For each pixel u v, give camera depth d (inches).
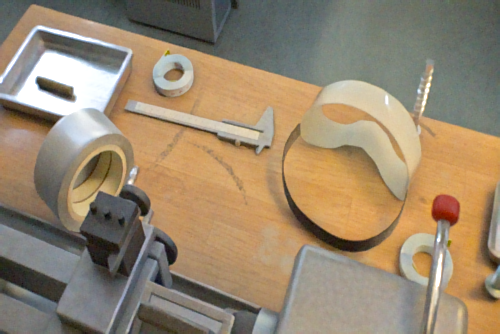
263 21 83.09
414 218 27.00
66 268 21.33
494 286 24.36
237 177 28.70
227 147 29.75
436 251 14.80
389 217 27.09
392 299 15.21
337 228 26.88
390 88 75.02
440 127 29.89
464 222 26.77
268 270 25.85
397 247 26.21
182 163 29.31
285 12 83.95
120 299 19.26
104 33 34.91
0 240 22.10
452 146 29.19
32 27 35.48
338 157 29.11
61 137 24.69
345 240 25.59
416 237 25.87
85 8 86.31
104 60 33.40
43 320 20.25
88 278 19.72
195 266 26.11
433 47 78.79
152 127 30.70
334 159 29.05
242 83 32.17
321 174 28.59
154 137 30.32
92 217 18.86
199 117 30.69
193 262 26.23
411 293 15.28
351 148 29.39
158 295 10.09
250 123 30.57
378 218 27.08
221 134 29.88
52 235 27.05
